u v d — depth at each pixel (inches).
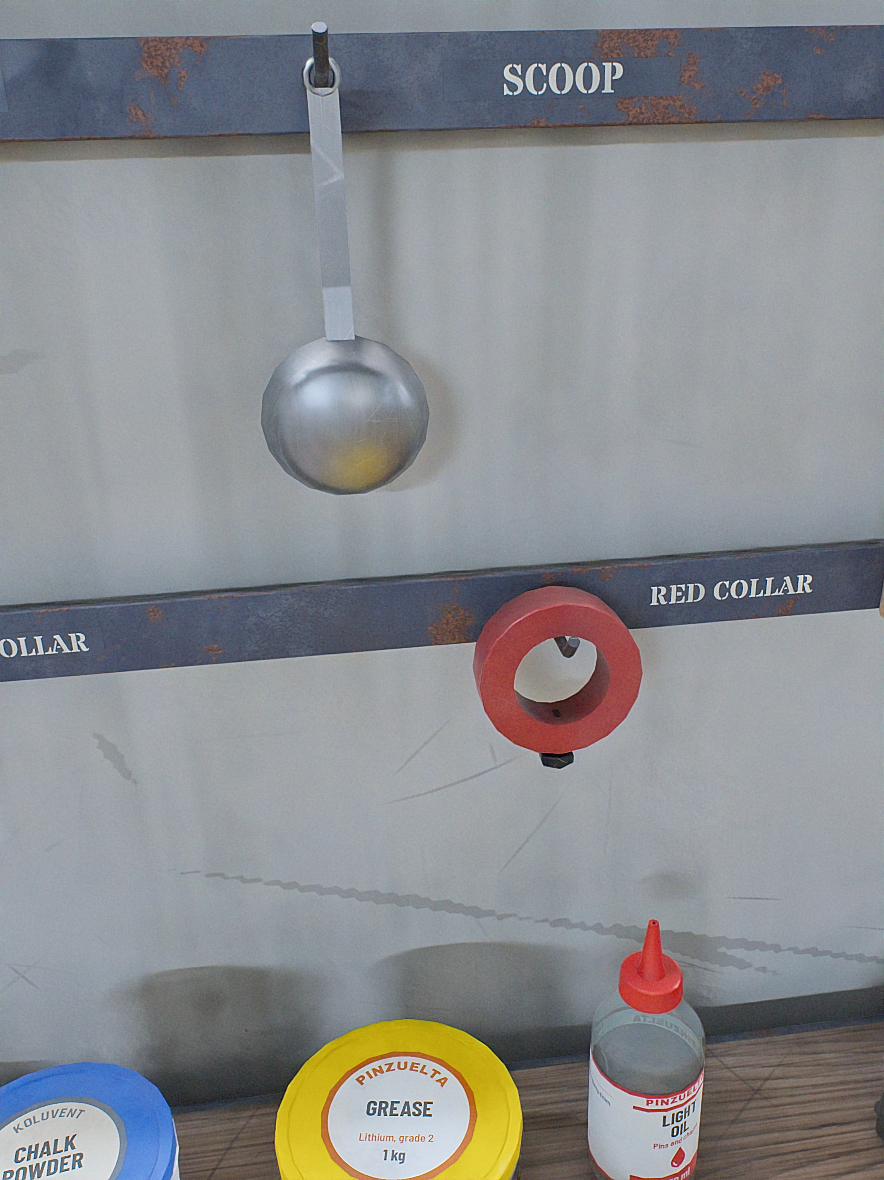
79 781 22.97
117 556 21.15
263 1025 26.26
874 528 23.26
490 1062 20.88
